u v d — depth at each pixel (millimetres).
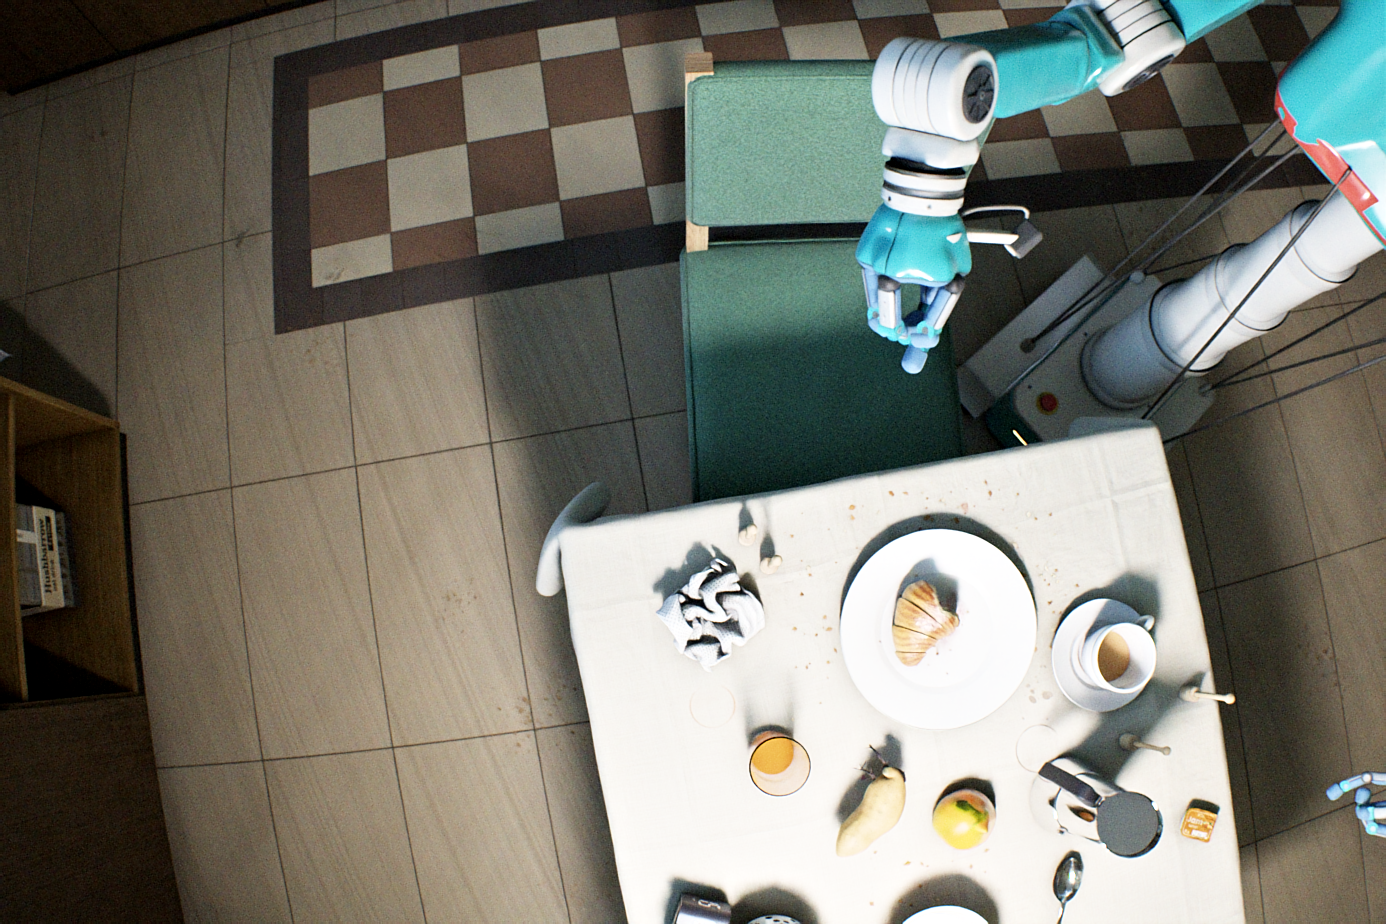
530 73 2061
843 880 996
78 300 1945
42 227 1990
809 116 1100
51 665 1646
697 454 1386
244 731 1739
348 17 2106
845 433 1383
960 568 1063
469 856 1692
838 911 987
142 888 1450
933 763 1025
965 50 536
